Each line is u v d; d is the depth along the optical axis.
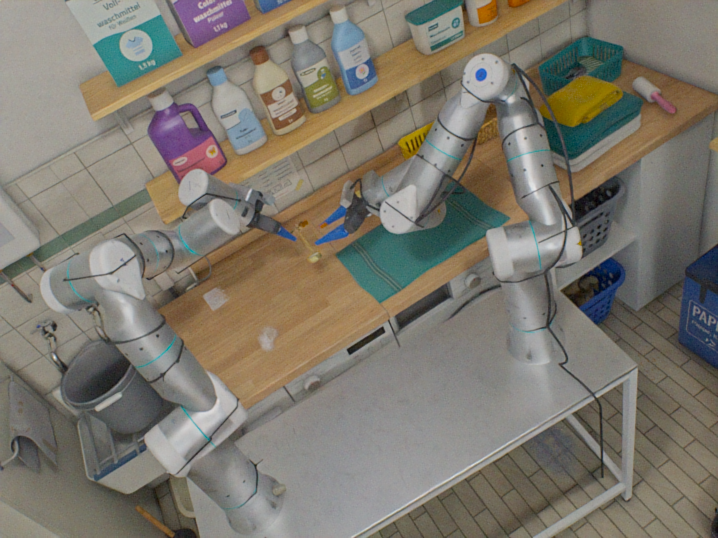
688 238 2.508
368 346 1.919
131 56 1.563
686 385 2.335
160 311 2.110
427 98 2.288
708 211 2.425
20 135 1.702
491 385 1.628
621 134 2.032
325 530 1.479
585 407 2.392
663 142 2.028
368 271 1.950
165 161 1.780
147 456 2.087
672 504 2.061
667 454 2.179
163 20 1.550
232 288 2.086
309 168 2.206
